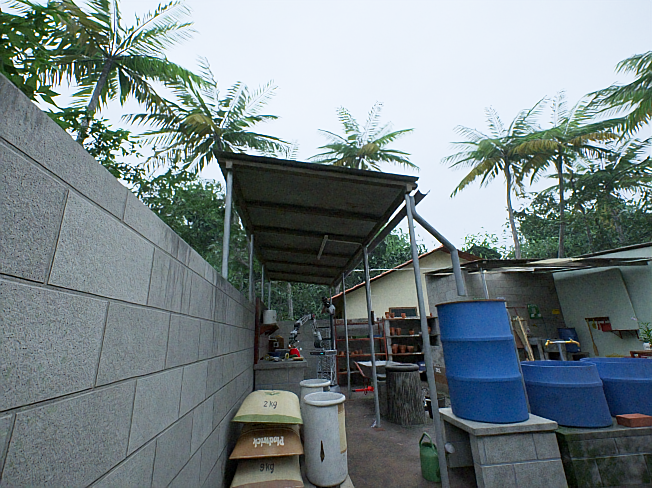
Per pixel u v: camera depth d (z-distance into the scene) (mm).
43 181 555
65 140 610
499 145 20002
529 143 18691
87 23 11850
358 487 2319
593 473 2223
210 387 1712
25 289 517
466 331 2534
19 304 506
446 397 5327
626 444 2311
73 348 630
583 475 2211
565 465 2282
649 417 2417
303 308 21255
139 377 904
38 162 545
